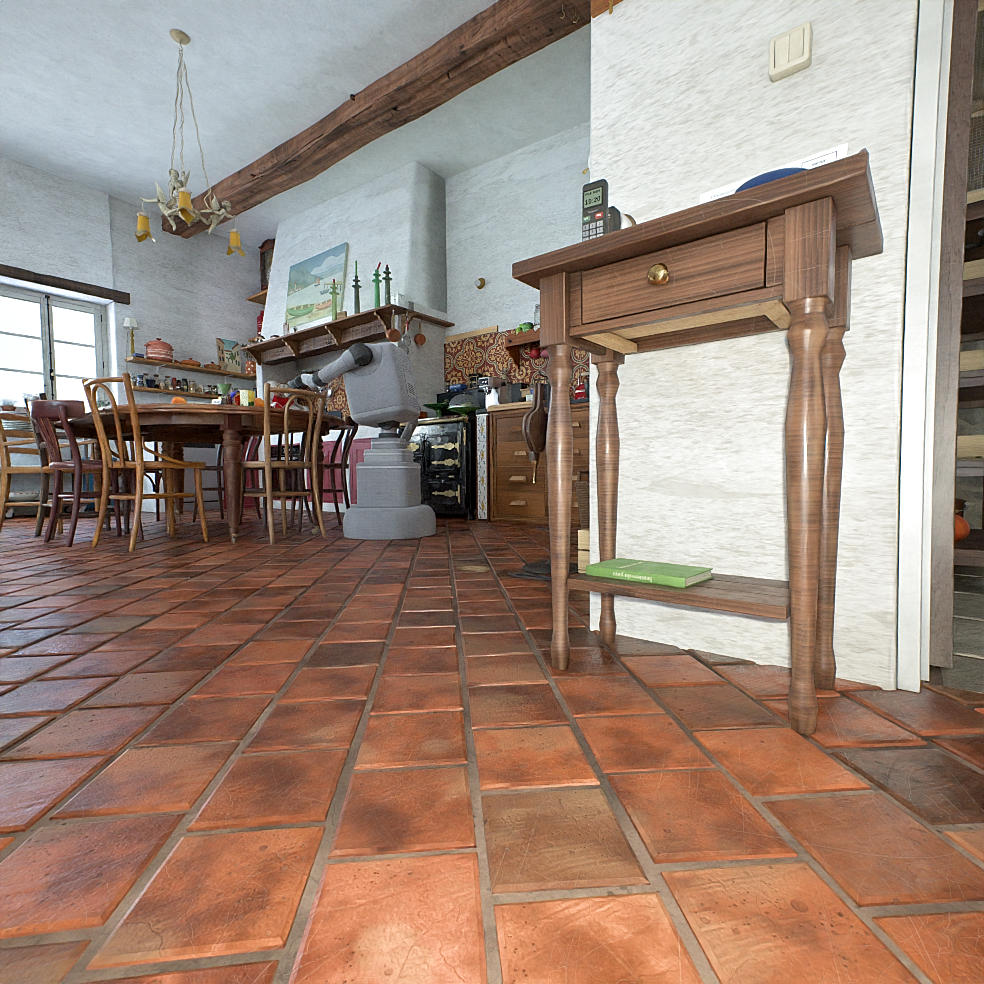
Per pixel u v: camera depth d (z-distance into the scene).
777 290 0.797
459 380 5.252
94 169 5.462
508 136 4.563
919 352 0.926
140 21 3.528
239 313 7.274
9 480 3.686
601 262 0.959
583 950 0.442
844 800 0.640
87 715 0.882
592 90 1.281
